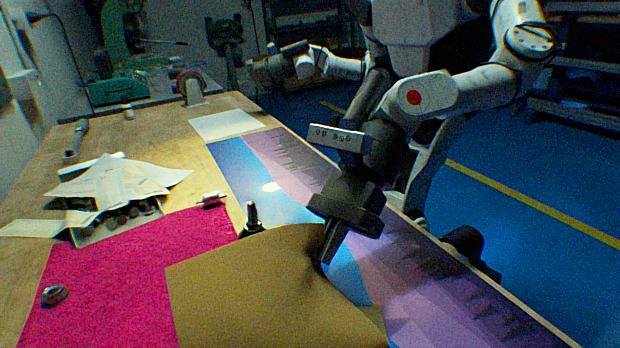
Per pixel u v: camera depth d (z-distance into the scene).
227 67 4.991
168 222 0.754
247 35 5.117
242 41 5.120
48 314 0.547
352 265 0.591
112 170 0.978
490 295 0.508
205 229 0.718
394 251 0.612
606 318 1.496
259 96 5.432
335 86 5.549
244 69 5.275
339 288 0.548
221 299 0.426
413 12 0.901
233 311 0.416
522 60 0.607
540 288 1.677
